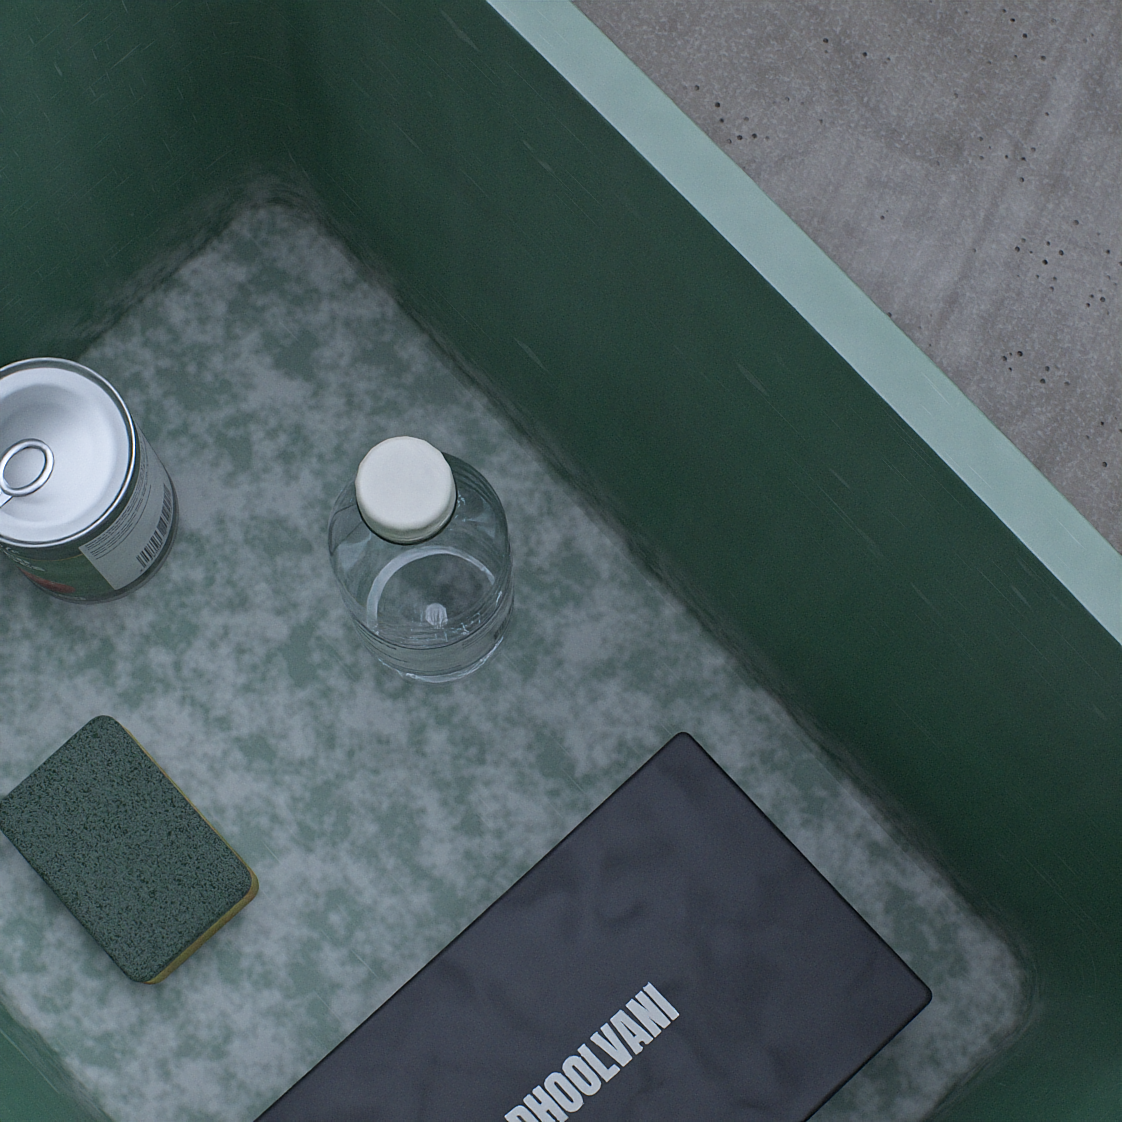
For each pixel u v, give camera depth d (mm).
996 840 876
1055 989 920
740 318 711
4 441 901
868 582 788
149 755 969
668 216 699
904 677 828
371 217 961
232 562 1001
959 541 696
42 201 894
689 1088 872
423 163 854
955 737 829
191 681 989
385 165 894
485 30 710
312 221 1033
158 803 945
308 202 1022
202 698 988
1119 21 1064
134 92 883
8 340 959
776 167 1046
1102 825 768
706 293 719
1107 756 720
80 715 986
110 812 944
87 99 861
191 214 996
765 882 889
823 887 889
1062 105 1054
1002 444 666
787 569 849
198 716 986
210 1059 955
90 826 943
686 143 685
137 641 993
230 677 990
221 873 939
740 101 1053
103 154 901
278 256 1031
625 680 991
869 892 973
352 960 965
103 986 961
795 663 925
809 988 881
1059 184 1046
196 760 982
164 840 942
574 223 770
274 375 1019
